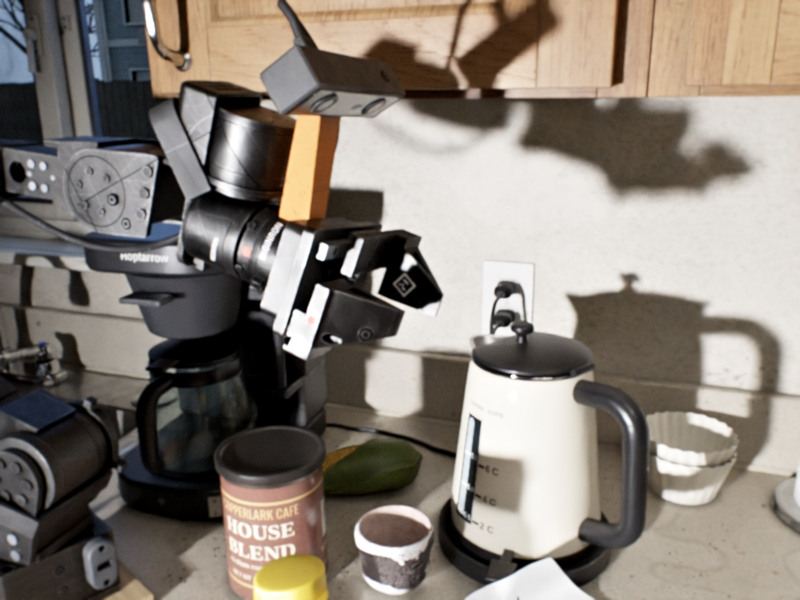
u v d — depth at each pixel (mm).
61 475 589
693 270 888
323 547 695
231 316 808
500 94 603
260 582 470
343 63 420
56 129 1286
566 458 671
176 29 669
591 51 551
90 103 1296
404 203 996
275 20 635
